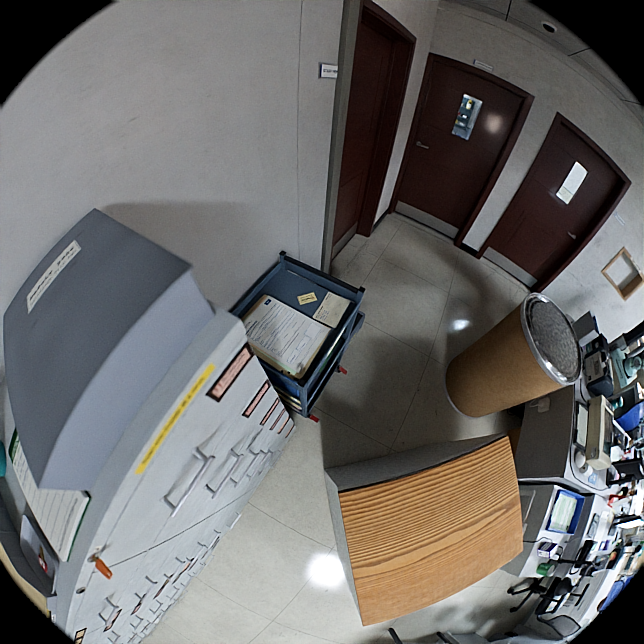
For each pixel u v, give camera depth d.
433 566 0.503
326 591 0.918
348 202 1.756
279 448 1.143
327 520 1.186
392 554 0.541
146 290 0.160
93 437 0.131
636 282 0.952
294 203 0.891
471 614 0.661
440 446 1.100
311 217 1.089
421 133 1.724
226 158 0.479
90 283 0.163
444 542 0.550
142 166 0.303
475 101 2.431
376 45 0.642
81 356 0.127
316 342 0.851
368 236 2.398
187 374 0.206
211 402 0.260
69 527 0.090
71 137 0.129
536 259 1.978
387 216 2.656
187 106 0.285
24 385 0.102
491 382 1.157
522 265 2.172
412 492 0.652
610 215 0.865
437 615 0.728
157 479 0.203
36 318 0.139
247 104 0.400
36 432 0.088
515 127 1.046
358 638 0.667
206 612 0.705
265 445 0.731
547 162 1.130
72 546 0.081
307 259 1.322
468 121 2.888
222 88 0.311
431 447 1.185
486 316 2.013
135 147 0.261
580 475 0.604
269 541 1.090
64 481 0.096
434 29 0.599
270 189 0.712
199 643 0.475
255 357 0.321
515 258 2.177
